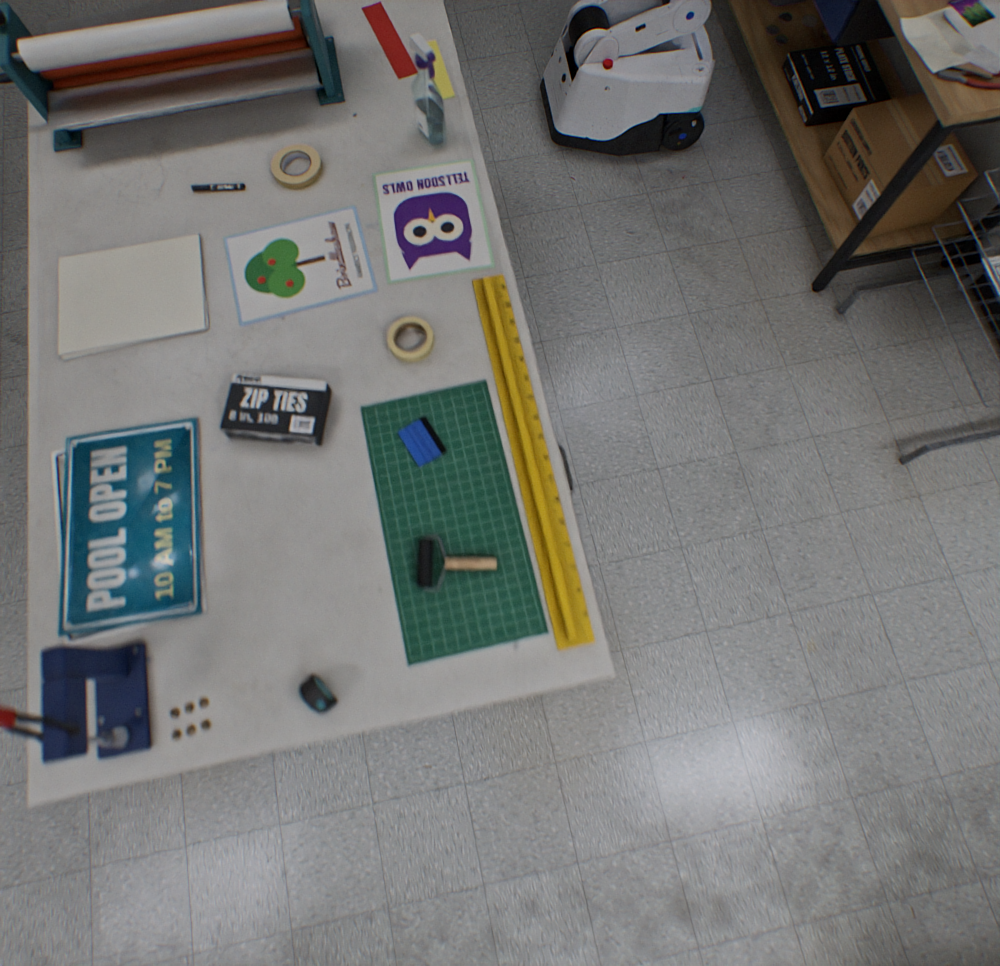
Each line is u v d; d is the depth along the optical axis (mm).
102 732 1274
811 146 2603
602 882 2007
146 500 1423
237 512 1422
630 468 2393
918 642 2208
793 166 2783
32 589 1376
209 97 1626
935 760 2101
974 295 2595
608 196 2743
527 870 2017
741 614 2239
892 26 1886
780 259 2648
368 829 2053
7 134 2863
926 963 1941
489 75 2941
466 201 1652
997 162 2380
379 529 1409
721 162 2791
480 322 1553
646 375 2501
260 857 2032
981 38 1822
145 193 1671
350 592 1371
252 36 1622
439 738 2130
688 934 1965
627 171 2780
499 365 1514
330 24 1835
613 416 2453
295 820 2062
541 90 2825
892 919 1973
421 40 1457
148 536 1400
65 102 1625
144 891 2007
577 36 2433
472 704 1305
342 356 1530
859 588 2262
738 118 2860
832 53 2652
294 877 2015
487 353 1529
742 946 1955
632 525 2332
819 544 2307
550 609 1352
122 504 1421
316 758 2115
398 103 1750
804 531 2321
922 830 2043
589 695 2166
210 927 1978
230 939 1968
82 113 1615
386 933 1970
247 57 1676
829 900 1989
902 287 2608
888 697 2157
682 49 2584
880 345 2533
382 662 1329
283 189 1671
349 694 1311
